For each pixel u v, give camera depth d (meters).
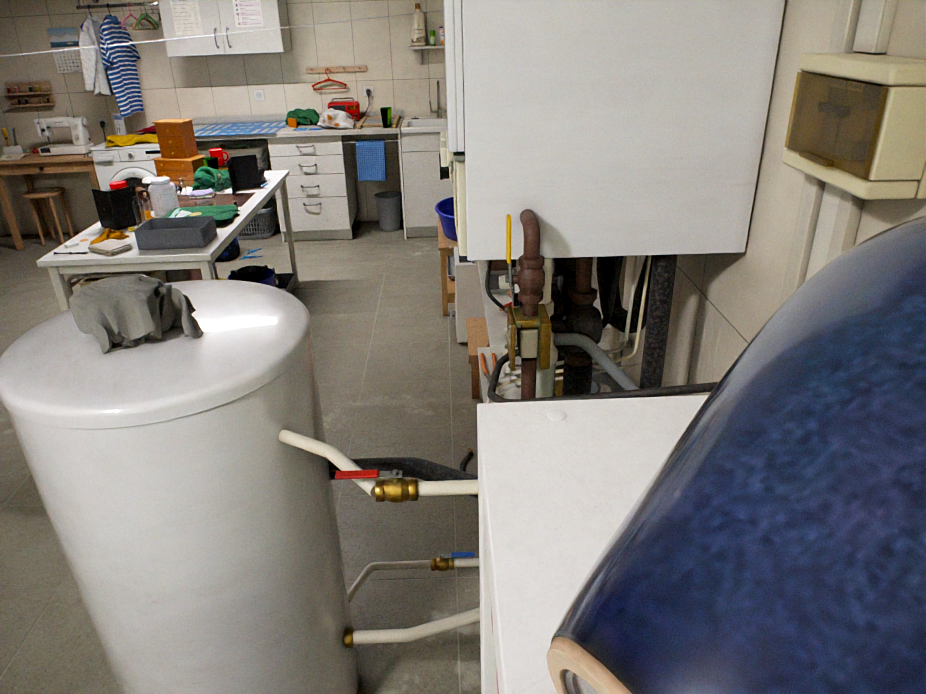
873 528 0.142
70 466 1.143
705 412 0.208
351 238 5.651
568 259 1.247
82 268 2.903
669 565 0.163
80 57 4.950
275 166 5.304
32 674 1.936
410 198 5.451
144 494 1.163
